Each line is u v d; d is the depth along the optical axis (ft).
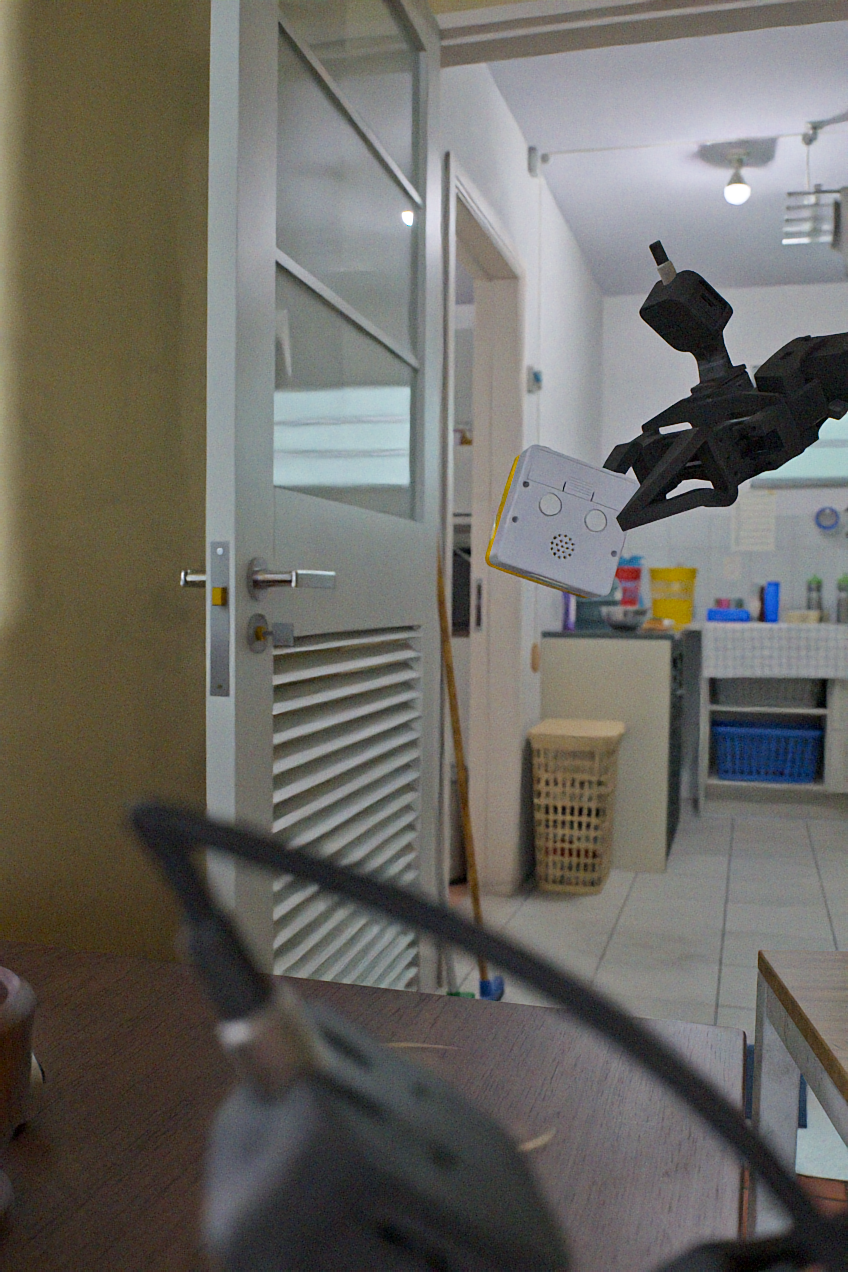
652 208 14.170
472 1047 2.232
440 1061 2.163
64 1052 2.175
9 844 3.853
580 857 12.646
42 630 4.014
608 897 12.231
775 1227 2.694
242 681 3.964
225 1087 2.034
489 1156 0.551
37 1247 1.510
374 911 0.470
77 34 4.096
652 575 16.888
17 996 1.535
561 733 12.212
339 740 5.124
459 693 13.453
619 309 18.411
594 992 0.461
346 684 5.267
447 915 0.466
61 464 4.100
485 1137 0.574
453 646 13.451
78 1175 1.708
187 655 5.066
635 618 13.466
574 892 12.362
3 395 3.766
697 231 15.042
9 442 3.805
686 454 2.236
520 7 6.458
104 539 4.390
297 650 4.511
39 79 3.887
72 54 4.071
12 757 3.862
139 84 4.528
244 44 3.837
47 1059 2.140
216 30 3.815
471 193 9.700
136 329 4.574
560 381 14.568
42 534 4.000
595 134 11.879
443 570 9.197
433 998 2.506
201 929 0.497
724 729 16.711
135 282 4.555
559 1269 0.478
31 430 3.921
